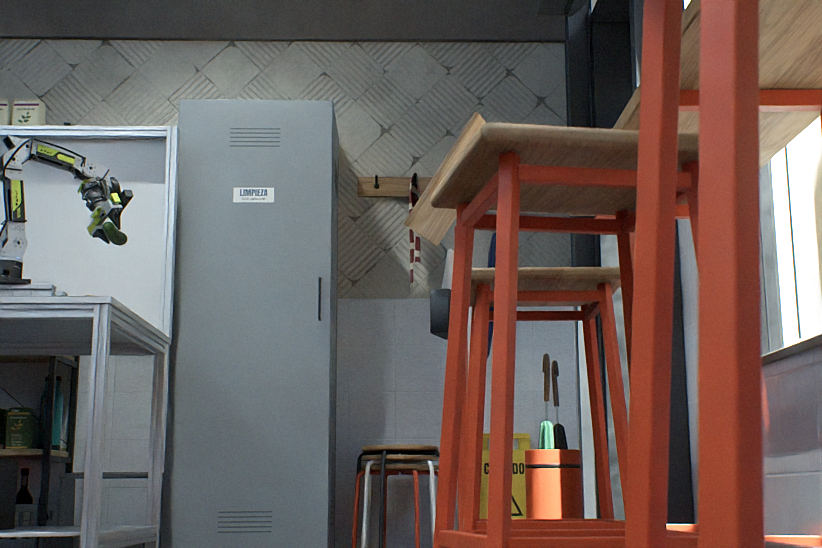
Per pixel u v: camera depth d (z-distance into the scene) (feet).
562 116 16.442
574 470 13.668
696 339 9.484
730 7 1.665
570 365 15.706
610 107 14.023
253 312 14.045
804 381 7.039
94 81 16.408
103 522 15.156
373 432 15.465
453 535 4.532
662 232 2.470
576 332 13.629
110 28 16.456
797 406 7.160
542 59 16.614
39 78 16.400
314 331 14.011
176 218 14.269
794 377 7.210
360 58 16.562
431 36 16.531
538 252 16.024
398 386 15.599
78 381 15.528
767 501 7.733
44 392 15.035
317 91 16.446
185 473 13.632
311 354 13.953
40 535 10.495
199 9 16.544
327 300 14.094
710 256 1.591
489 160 4.429
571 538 3.950
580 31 14.483
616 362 6.799
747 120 1.632
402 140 16.321
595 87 14.073
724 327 1.546
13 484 11.932
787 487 7.347
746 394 1.523
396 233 16.039
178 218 14.269
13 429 14.566
